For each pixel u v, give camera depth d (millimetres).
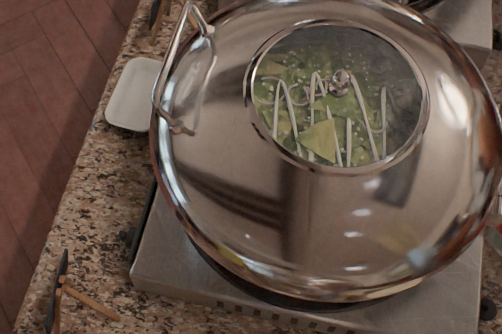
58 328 798
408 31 755
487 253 894
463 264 812
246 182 660
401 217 649
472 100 723
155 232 824
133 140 967
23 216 1884
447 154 678
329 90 691
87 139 969
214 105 700
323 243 642
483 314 847
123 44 1059
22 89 2097
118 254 881
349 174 652
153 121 738
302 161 657
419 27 768
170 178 697
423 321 776
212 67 727
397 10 784
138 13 1086
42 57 2161
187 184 683
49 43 2189
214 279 796
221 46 742
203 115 699
